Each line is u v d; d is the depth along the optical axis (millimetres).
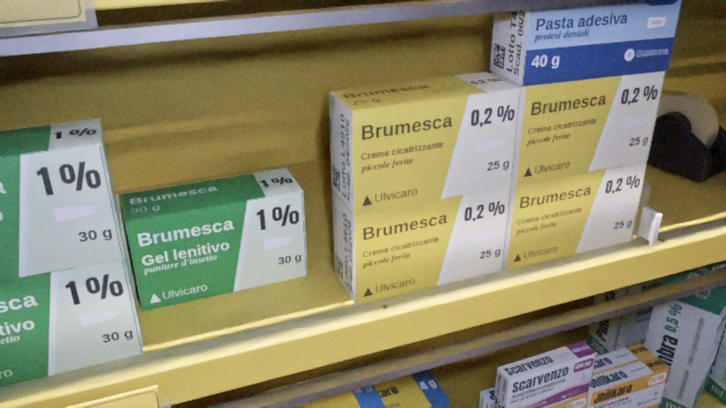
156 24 292
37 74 544
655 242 501
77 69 553
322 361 426
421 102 392
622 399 605
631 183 487
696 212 557
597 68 429
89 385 372
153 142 604
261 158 650
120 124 586
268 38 602
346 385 424
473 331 810
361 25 629
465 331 810
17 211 333
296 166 656
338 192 431
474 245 457
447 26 663
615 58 430
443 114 401
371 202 409
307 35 614
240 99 617
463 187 431
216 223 428
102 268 364
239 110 621
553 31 406
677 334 644
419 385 619
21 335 362
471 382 727
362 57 644
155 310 437
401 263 439
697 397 670
